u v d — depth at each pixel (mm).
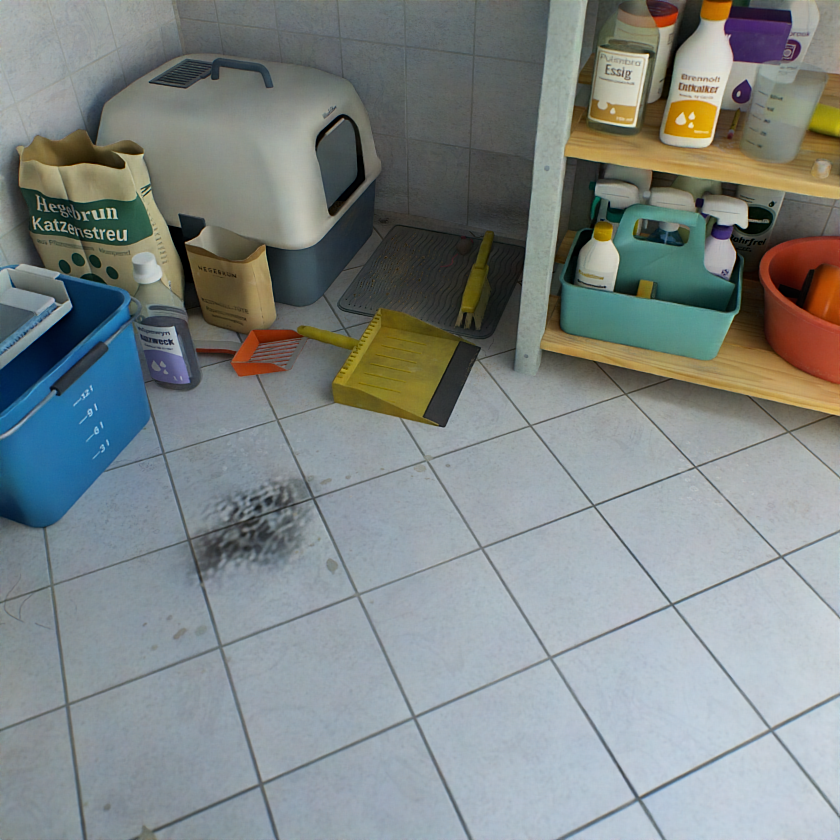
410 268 1767
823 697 1032
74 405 1200
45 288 1316
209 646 1091
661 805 936
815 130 1193
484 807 935
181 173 1526
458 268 1766
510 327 1615
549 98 1145
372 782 957
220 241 1566
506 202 1817
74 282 1295
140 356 1552
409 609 1132
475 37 1597
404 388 1473
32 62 1464
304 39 1731
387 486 1303
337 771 966
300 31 1723
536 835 912
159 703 1031
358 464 1339
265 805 939
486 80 1647
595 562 1190
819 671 1059
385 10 1626
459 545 1214
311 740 994
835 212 1570
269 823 923
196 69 1608
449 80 1675
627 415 1423
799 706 1024
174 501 1281
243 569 1184
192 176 1520
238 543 1218
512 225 1851
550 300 1537
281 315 1649
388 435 1389
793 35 1295
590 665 1067
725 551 1204
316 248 1584
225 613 1129
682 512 1260
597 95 1176
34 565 1191
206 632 1107
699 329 1353
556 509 1266
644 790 948
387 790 950
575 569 1181
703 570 1179
